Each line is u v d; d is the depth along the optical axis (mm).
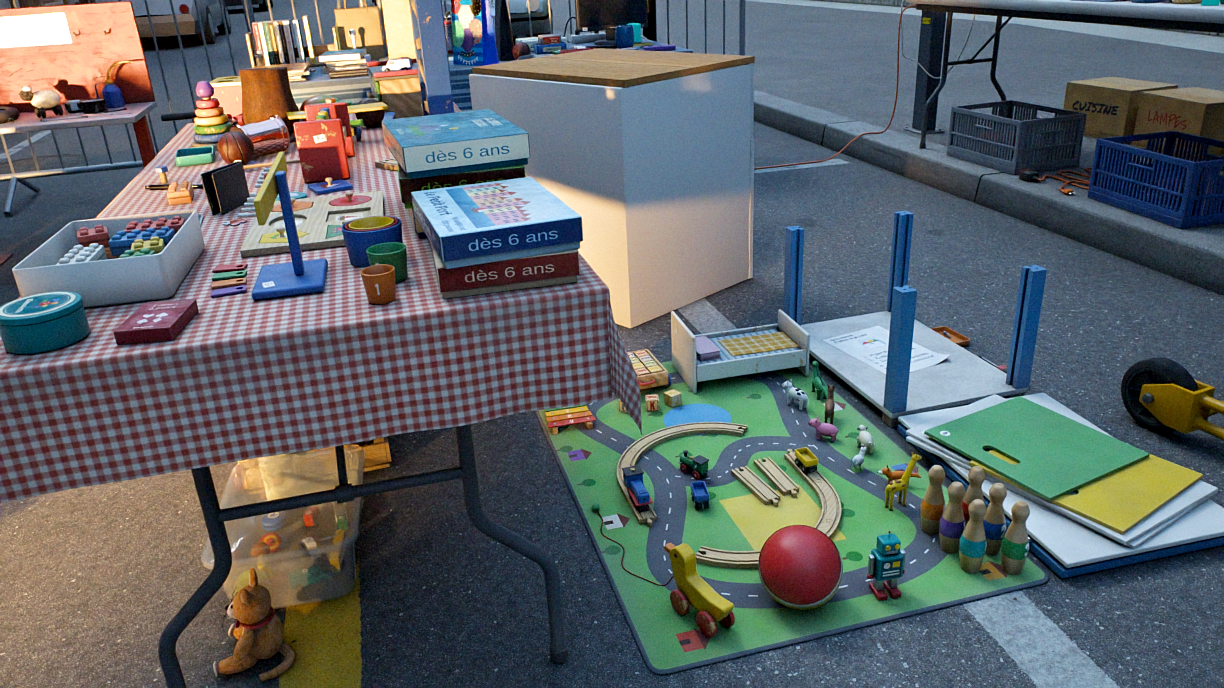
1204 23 2950
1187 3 3048
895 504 1949
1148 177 3310
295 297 1171
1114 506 1791
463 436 1356
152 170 1992
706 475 2068
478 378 1141
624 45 3836
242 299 1175
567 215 1142
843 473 2072
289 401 1090
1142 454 1943
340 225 1439
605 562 1817
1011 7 3737
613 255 2890
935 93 4502
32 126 3566
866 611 1645
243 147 1939
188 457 1083
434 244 1147
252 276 1262
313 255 1338
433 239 1148
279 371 1074
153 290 1179
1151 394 2142
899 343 2163
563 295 1134
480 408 1155
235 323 1097
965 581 1706
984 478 1781
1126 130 4449
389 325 1089
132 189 1822
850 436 2224
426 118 1541
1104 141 3496
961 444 2020
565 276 1156
